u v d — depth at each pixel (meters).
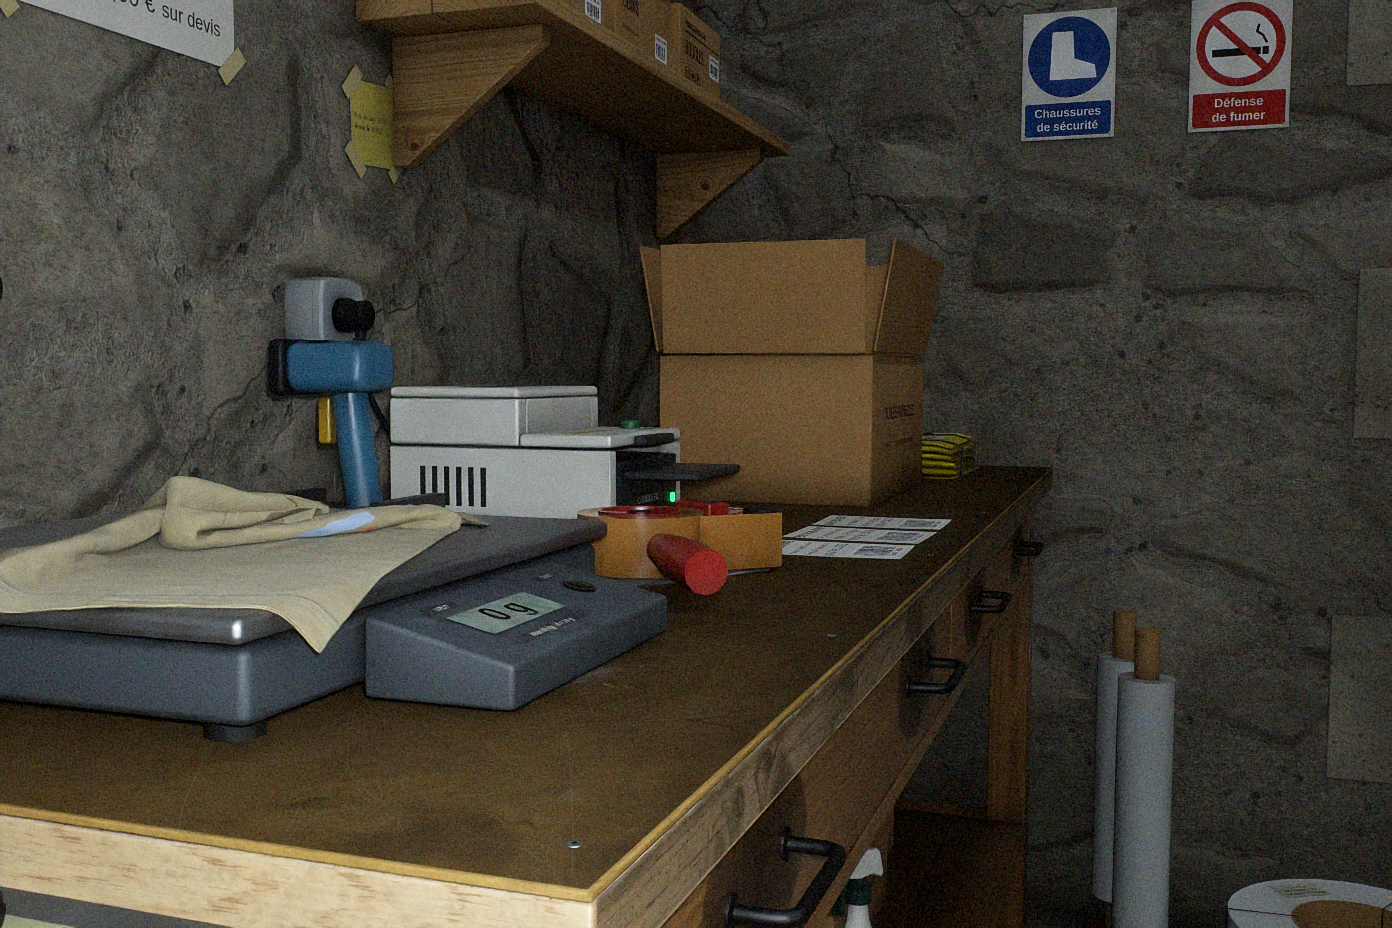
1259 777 2.424
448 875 0.459
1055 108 2.463
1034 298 2.502
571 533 0.913
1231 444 2.402
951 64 2.525
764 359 1.746
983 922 1.979
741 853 0.720
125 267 1.223
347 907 0.473
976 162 2.522
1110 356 2.463
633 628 0.798
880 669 0.908
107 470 1.208
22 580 0.646
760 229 2.675
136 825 0.505
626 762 0.588
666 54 1.958
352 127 1.557
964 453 2.365
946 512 1.649
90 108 1.178
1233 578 2.416
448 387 1.324
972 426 2.558
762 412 1.752
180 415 1.297
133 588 0.646
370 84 1.590
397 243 1.659
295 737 0.627
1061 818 2.550
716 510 1.199
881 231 2.592
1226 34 2.357
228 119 1.352
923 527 1.482
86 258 1.178
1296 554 2.378
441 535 0.857
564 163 2.118
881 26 2.565
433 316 1.746
